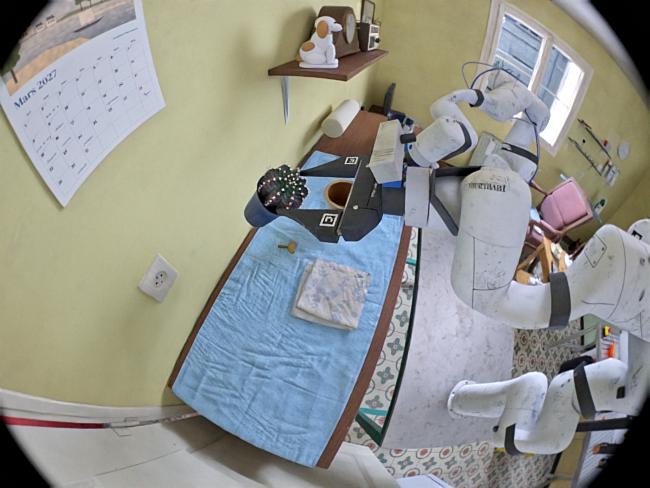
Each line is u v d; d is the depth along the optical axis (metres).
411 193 0.231
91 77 0.083
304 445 0.343
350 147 0.890
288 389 0.422
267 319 0.513
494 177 0.130
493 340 0.518
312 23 0.441
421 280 0.646
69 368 0.119
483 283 0.160
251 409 0.388
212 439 0.442
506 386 0.264
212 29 0.208
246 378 0.430
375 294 0.550
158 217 0.313
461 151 0.387
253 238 0.636
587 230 1.305
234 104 0.380
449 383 0.465
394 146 0.194
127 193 0.232
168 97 0.227
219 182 0.448
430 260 0.683
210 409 0.374
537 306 0.126
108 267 0.224
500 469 0.503
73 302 0.153
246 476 0.310
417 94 1.655
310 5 0.371
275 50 0.391
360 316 0.520
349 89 1.073
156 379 0.358
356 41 0.542
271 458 0.484
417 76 1.495
